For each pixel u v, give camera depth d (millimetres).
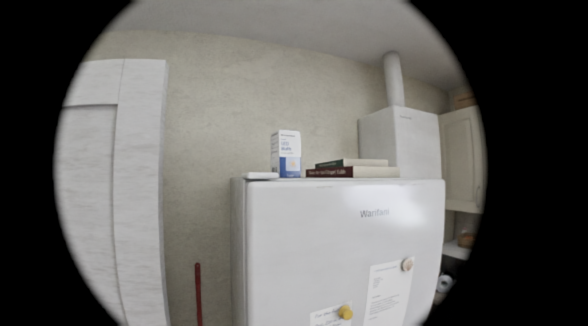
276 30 921
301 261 345
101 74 395
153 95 428
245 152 959
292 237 342
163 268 440
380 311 392
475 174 1021
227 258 914
